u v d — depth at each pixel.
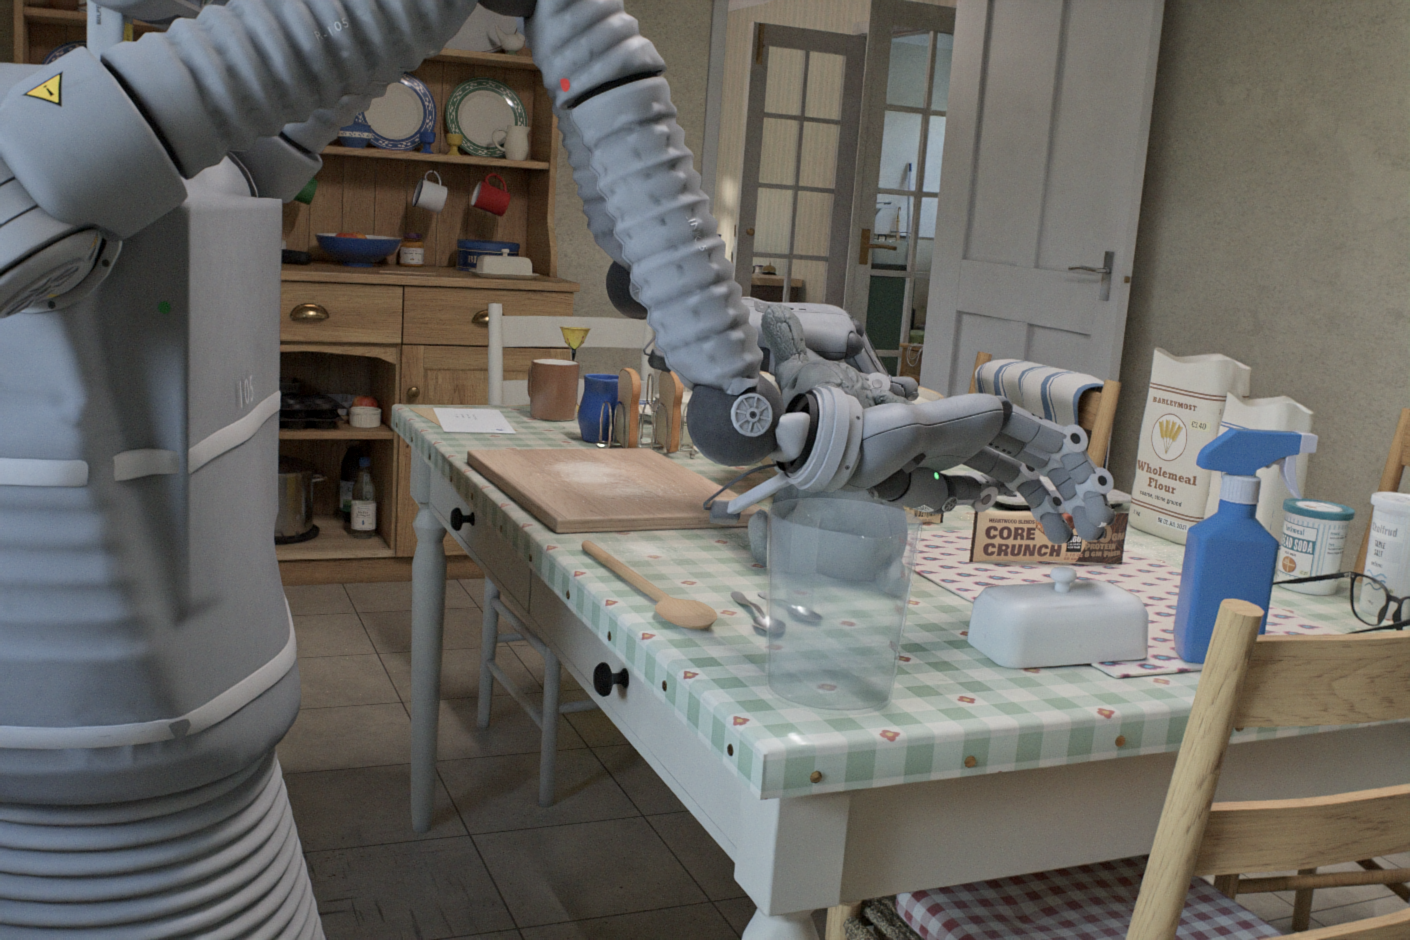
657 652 1.160
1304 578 1.406
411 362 3.771
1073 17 4.263
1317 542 1.482
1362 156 3.551
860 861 1.079
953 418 1.158
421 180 3.974
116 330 1.067
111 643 1.074
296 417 3.747
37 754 1.087
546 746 2.531
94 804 1.175
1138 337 4.375
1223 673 0.894
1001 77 4.613
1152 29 3.929
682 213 1.073
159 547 1.103
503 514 1.629
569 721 2.982
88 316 1.041
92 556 1.052
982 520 1.506
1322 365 3.687
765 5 7.952
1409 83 3.410
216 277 1.155
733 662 1.141
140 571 1.081
